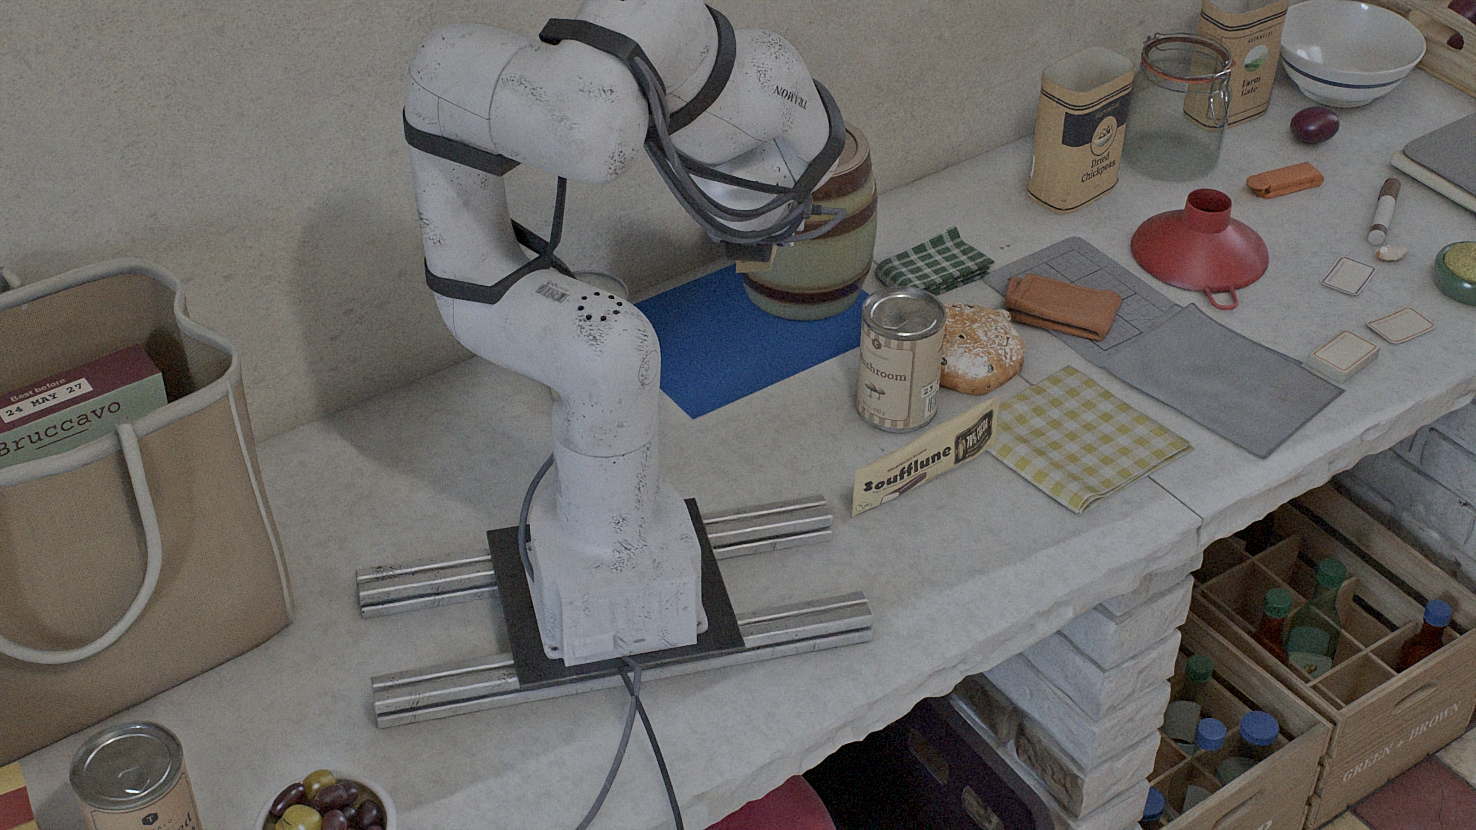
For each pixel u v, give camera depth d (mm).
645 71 1268
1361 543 2579
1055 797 2011
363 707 1536
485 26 1316
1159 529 1707
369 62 1626
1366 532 2563
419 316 1807
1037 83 2156
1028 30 2099
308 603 1621
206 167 1588
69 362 1561
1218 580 2599
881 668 1577
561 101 1260
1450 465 2460
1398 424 1849
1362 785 2442
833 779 2174
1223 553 2674
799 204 1521
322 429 1789
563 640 1505
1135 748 1966
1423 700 2405
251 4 1533
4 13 1419
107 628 1457
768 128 1413
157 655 1501
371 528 1690
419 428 1792
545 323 1409
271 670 1564
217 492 1463
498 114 1281
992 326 1864
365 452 1765
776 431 1798
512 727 1522
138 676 1501
